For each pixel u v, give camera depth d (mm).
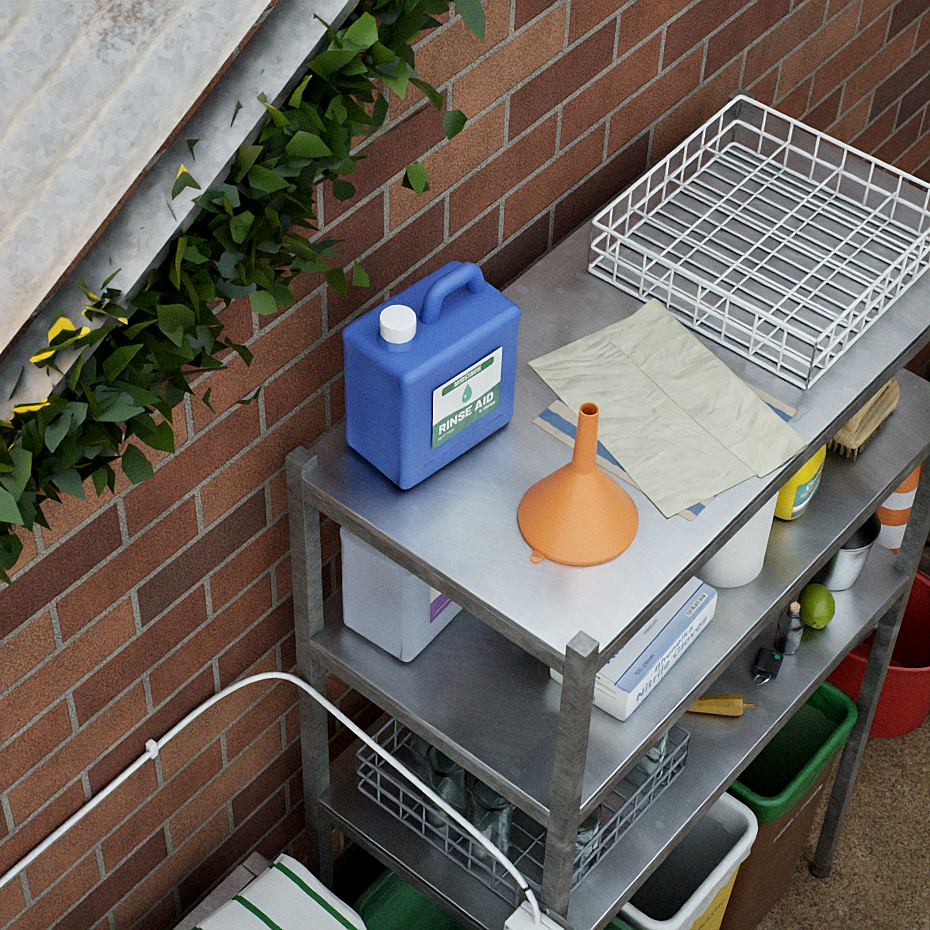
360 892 3584
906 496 4213
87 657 2482
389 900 3386
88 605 2425
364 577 2627
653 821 3000
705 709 3115
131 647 2551
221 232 2100
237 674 2810
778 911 3954
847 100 3517
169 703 2700
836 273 2759
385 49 2127
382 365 2352
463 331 2382
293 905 2830
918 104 3801
